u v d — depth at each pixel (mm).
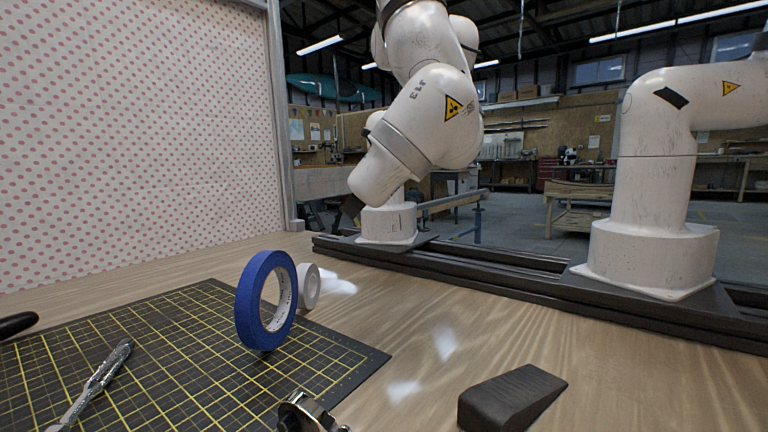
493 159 9336
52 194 642
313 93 7825
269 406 301
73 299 571
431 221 5288
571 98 7833
